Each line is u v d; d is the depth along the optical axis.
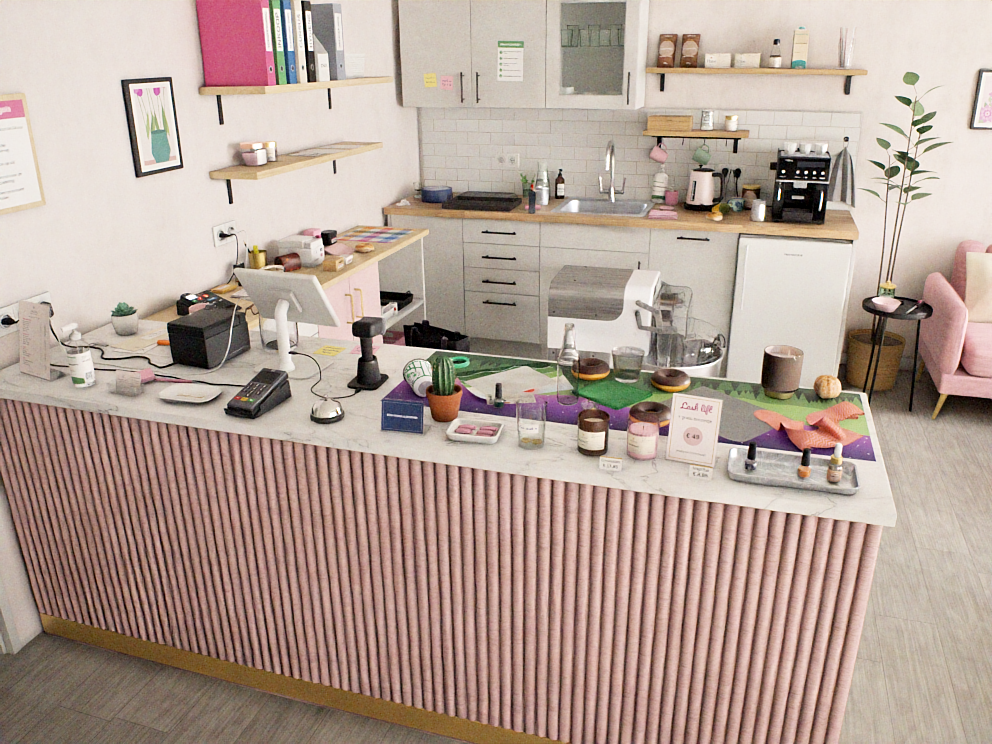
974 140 4.216
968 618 2.647
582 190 4.945
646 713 1.978
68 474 2.305
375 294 3.876
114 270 2.798
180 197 3.084
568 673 1.998
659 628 1.868
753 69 4.237
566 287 3.765
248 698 2.363
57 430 2.253
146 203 2.912
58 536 2.414
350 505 2.021
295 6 3.160
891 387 4.460
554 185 4.987
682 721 1.944
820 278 4.118
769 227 4.107
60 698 2.357
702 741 1.947
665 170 4.754
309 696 2.327
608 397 2.109
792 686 1.819
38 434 2.282
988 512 3.258
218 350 2.370
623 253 4.427
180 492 2.186
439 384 1.968
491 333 4.840
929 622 2.635
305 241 3.603
